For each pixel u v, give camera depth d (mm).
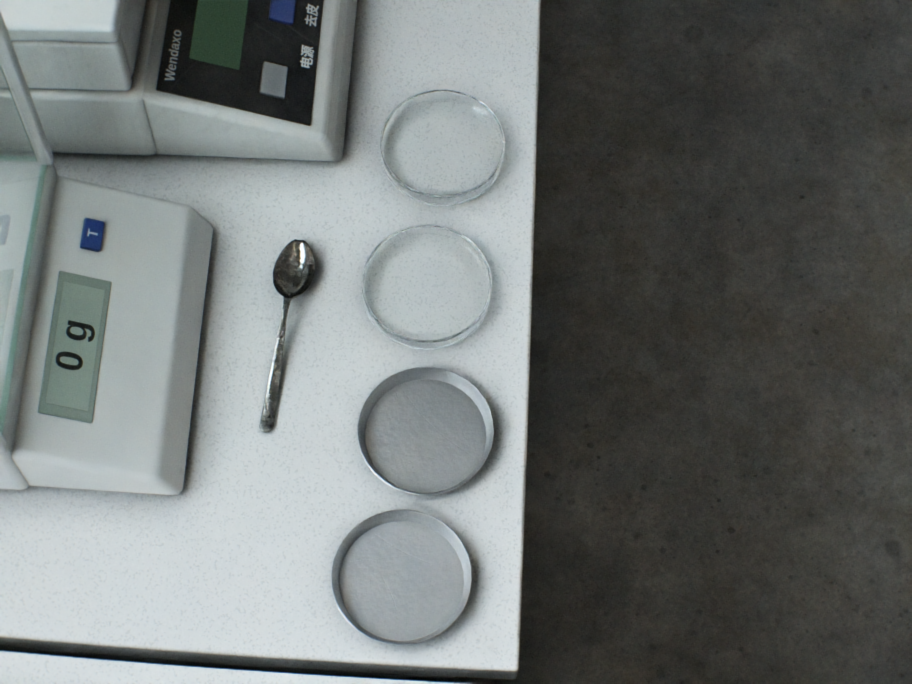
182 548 1094
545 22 2341
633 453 2084
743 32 2340
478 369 1148
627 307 2164
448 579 1087
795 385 2123
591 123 2275
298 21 1200
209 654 1070
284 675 1061
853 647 1985
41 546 1092
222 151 1194
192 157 1212
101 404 1078
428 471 1117
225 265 1177
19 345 1059
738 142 2267
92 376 1081
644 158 2254
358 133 1222
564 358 2134
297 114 1171
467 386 1136
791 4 2362
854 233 2213
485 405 1128
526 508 2053
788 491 2065
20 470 1067
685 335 2149
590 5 2354
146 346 1105
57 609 1075
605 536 2040
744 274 2186
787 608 2005
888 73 2318
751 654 1981
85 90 1131
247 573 1088
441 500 1110
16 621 1071
